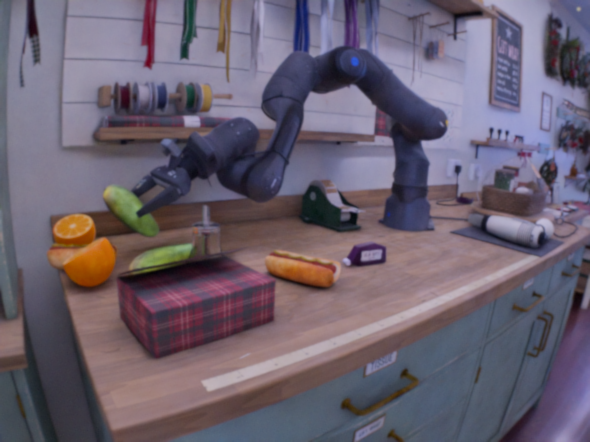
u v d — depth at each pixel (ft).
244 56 3.706
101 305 2.046
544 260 3.201
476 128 6.527
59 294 3.199
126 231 3.405
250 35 3.532
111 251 2.275
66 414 3.391
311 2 3.998
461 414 3.141
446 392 2.784
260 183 2.886
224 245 3.262
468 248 3.472
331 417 1.992
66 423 3.402
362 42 4.529
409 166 3.915
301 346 1.795
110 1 2.862
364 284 2.569
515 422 4.572
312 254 3.141
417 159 3.892
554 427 4.748
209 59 3.509
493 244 3.635
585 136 10.265
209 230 2.412
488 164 7.021
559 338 4.877
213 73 3.565
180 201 3.726
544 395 5.533
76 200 3.151
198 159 2.825
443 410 2.863
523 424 4.914
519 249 3.443
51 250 2.402
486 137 6.798
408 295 2.410
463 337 2.712
